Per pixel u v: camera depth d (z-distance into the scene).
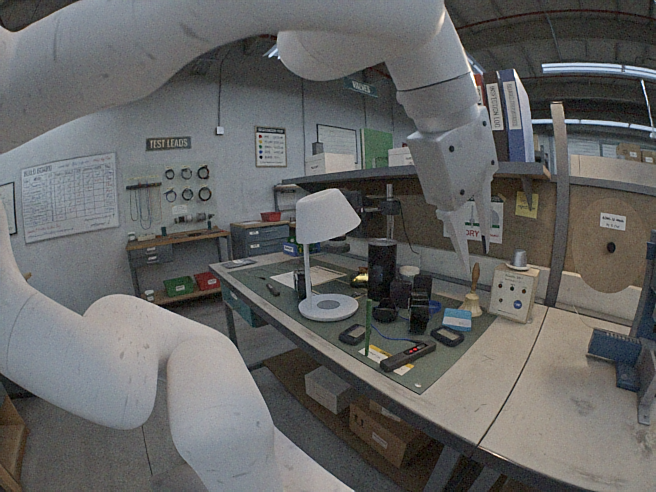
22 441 0.592
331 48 0.132
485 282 0.944
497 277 0.680
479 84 0.607
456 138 0.204
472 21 2.266
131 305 0.226
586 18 1.021
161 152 2.783
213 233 2.890
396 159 0.972
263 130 3.515
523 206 0.795
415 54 0.162
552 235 0.713
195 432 0.160
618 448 0.127
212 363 0.224
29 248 1.894
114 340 0.161
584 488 0.114
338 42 0.122
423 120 0.209
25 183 1.739
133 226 2.714
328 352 0.607
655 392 0.131
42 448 0.671
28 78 0.058
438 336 0.606
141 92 0.115
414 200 1.219
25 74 0.055
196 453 0.159
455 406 0.384
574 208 0.624
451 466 0.377
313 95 3.891
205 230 3.117
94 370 0.132
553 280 0.710
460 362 0.509
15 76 0.051
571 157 0.672
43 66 0.060
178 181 2.962
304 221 0.720
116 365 0.147
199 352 0.240
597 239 0.353
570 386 0.326
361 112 4.535
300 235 0.743
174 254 3.096
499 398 0.373
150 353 0.194
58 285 2.192
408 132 5.424
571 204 0.631
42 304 0.127
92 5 0.059
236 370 0.230
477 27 2.372
